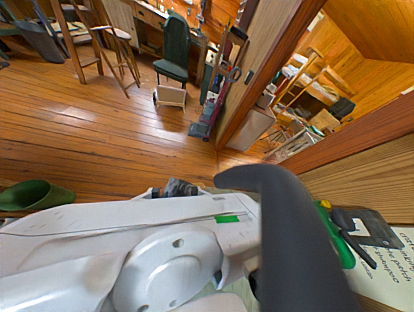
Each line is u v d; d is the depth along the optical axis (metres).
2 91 1.011
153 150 1.308
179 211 0.089
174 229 0.056
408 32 1.500
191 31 1.945
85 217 0.068
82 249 0.052
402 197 0.196
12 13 1.155
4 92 1.013
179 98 1.640
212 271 0.069
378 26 1.669
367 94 2.418
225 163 1.649
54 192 0.659
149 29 2.239
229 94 1.590
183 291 0.059
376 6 1.436
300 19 0.574
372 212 0.204
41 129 0.974
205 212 0.093
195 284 0.066
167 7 1.992
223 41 1.194
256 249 0.070
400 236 0.189
